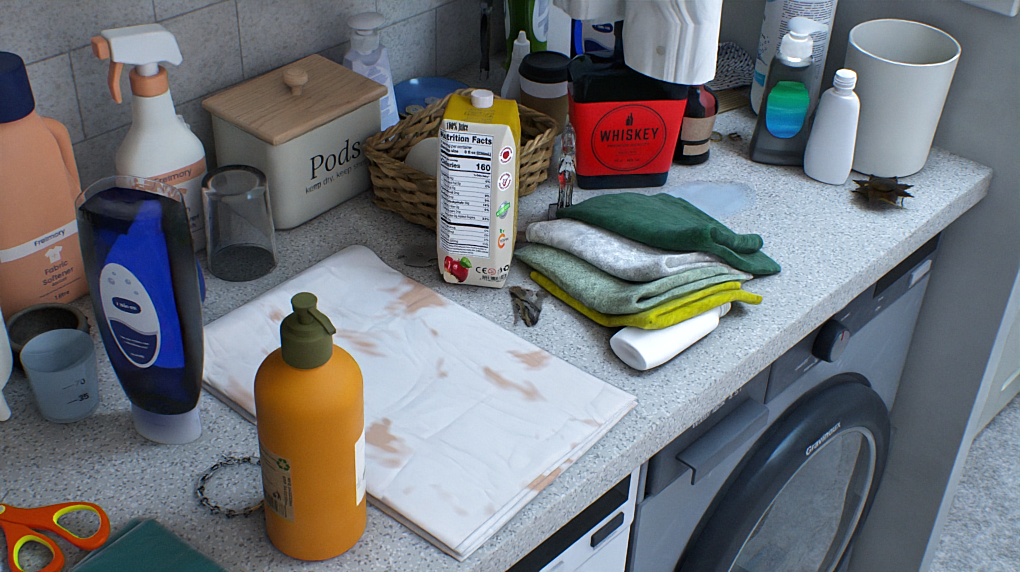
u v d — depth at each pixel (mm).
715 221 1404
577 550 1201
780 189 1473
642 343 1188
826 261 1357
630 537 1310
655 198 1411
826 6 1507
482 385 1162
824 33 1531
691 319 1223
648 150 1434
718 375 1196
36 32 1219
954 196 1474
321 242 1353
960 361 1676
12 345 1142
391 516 1035
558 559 1178
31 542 1001
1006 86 1474
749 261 1322
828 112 1441
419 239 1364
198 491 1042
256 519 1028
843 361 1537
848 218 1428
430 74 1659
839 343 1422
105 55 1176
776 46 1543
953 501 2333
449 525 1018
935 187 1489
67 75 1264
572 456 1094
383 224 1385
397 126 1414
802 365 1429
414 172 1336
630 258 1275
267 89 1371
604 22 1261
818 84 1579
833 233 1401
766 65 1566
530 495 1054
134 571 967
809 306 1290
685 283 1241
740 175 1496
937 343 1690
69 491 1046
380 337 1214
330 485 947
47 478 1058
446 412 1131
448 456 1085
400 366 1180
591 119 1401
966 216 1581
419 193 1351
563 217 1348
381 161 1357
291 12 1440
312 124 1320
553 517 1063
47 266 1208
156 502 1039
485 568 1013
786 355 1380
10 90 1111
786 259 1357
